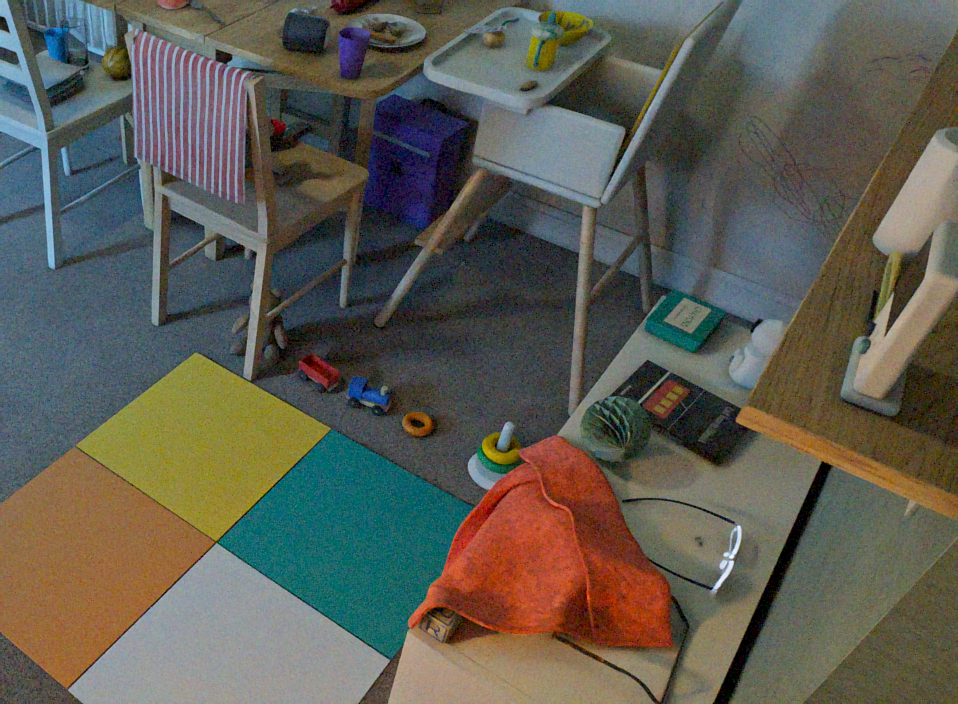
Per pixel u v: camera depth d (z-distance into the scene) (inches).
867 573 31.40
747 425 26.98
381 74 83.50
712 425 56.58
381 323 100.76
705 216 100.39
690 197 100.32
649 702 43.69
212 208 87.07
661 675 44.73
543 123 80.36
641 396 58.42
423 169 109.91
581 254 84.53
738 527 50.19
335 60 85.55
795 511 52.36
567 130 79.32
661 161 100.24
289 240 87.64
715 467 54.77
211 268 109.23
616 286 107.49
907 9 79.38
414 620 45.24
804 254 95.86
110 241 113.13
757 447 56.01
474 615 45.19
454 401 92.95
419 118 109.92
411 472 85.87
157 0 94.40
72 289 105.92
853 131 86.96
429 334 100.68
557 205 111.26
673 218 102.83
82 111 101.24
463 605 45.55
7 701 68.69
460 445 88.48
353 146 125.77
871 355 25.87
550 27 81.40
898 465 24.97
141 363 96.66
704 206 99.87
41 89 94.34
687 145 97.53
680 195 100.92
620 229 107.66
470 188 88.72
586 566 47.03
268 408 91.64
